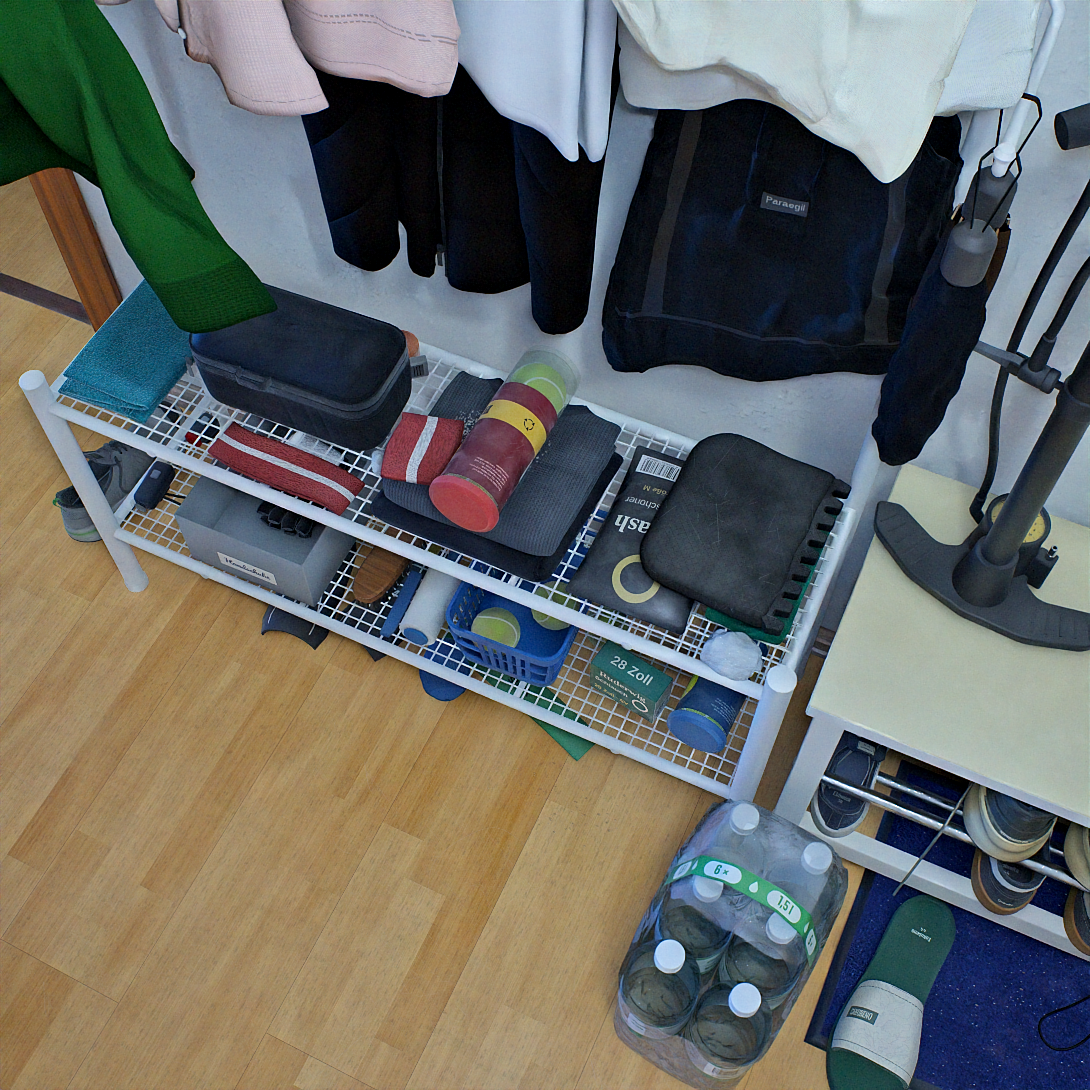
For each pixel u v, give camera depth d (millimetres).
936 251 1028
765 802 1778
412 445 1405
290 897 1713
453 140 1256
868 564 1399
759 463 1458
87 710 1863
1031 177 1130
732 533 1407
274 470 1518
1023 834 1358
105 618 1946
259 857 1743
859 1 733
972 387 1363
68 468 1698
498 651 1632
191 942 1681
